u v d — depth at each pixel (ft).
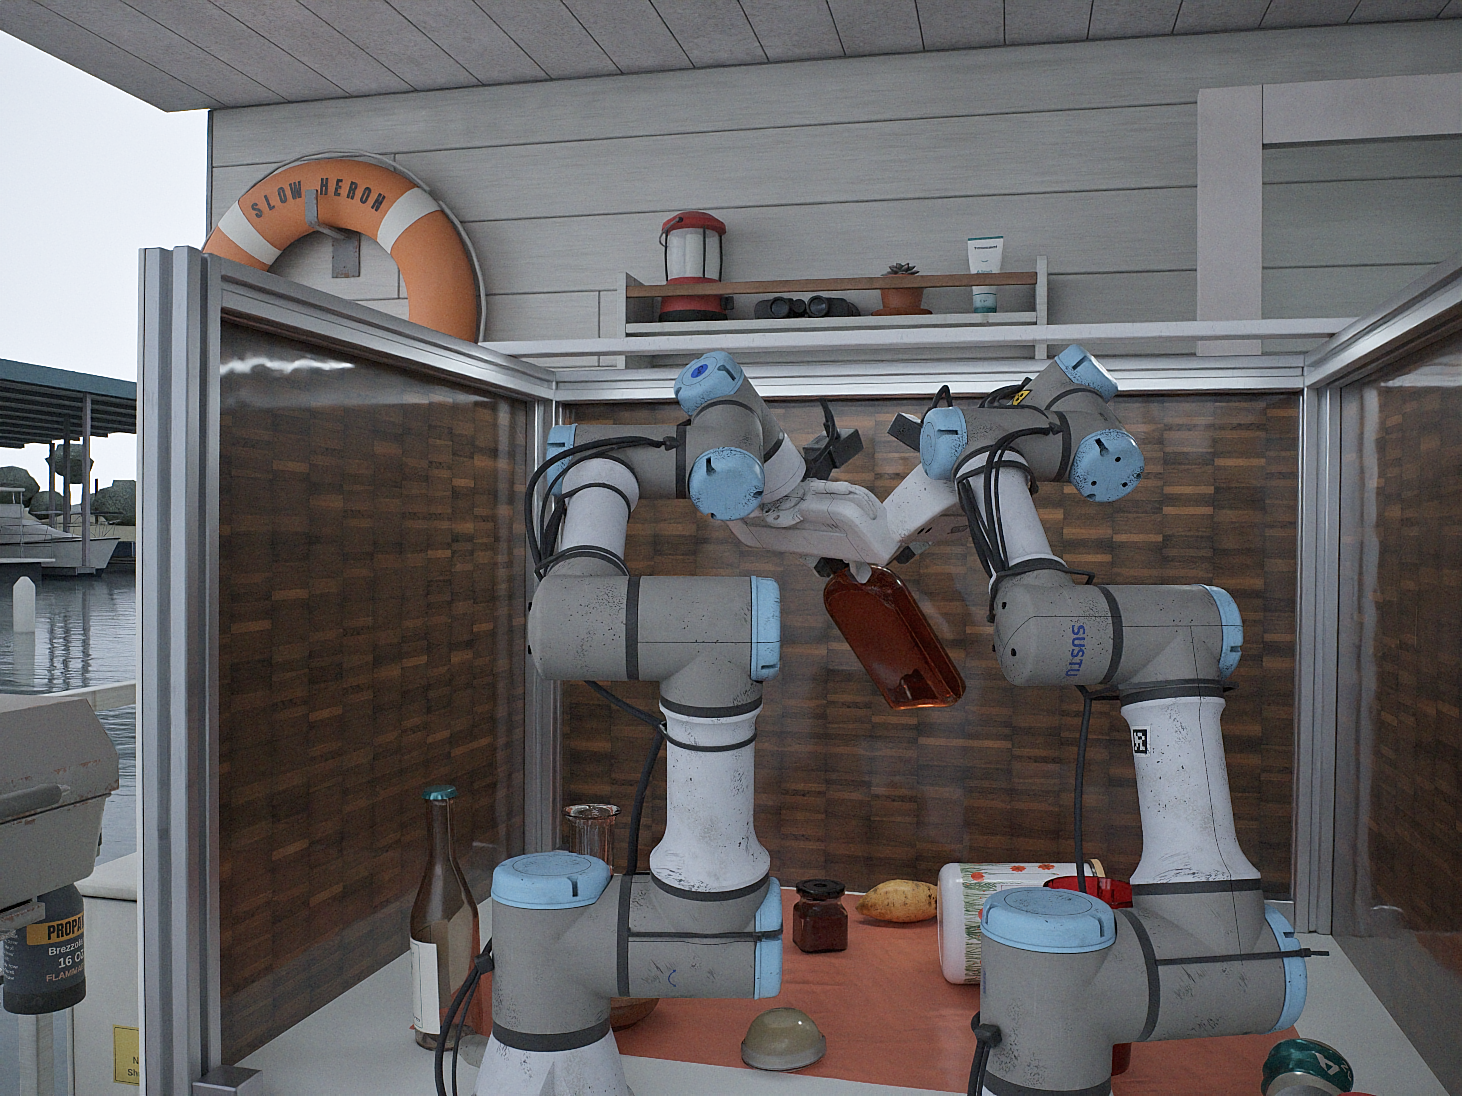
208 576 3.112
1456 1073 3.226
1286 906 4.675
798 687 5.246
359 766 4.075
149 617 3.056
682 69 7.486
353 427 4.018
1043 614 2.906
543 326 7.679
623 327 6.967
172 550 3.038
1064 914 2.697
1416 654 3.660
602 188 7.585
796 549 4.001
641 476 3.362
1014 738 5.034
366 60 7.340
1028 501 3.251
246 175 8.133
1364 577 4.257
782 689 5.262
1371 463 4.182
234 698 3.426
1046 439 3.422
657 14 6.673
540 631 2.779
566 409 5.483
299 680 3.734
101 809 5.035
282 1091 3.269
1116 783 4.940
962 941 3.953
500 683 5.159
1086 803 4.968
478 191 7.766
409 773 4.406
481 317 7.545
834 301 6.907
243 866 3.469
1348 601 4.471
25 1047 6.768
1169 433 4.879
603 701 5.455
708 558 5.334
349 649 4.009
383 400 4.202
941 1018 3.822
